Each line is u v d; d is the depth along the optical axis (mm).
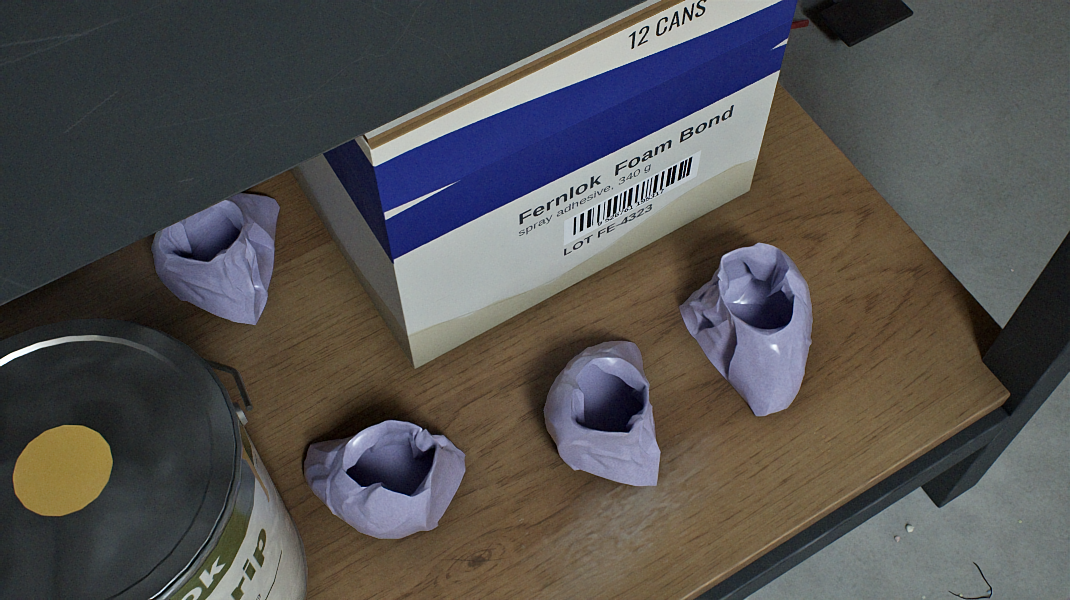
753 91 789
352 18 191
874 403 818
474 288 789
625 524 777
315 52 192
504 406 818
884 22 1198
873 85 1206
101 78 173
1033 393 807
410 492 788
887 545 974
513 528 776
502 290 812
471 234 735
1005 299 1085
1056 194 1141
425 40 204
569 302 857
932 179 1150
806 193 902
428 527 746
